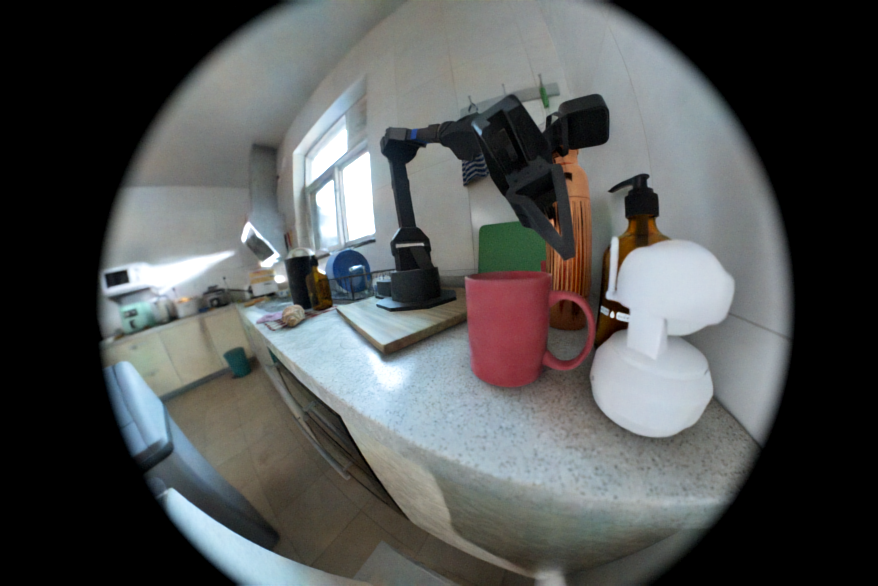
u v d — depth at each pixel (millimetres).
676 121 71
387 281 508
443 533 285
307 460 677
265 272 1320
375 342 243
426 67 465
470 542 230
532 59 314
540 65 315
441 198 642
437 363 200
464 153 244
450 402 139
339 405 155
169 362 823
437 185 632
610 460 65
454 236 664
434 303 379
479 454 91
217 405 914
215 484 232
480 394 144
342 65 620
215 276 1520
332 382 171
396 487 261
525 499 73
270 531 280
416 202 695
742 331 50
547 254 243
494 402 133
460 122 210
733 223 52
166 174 653
